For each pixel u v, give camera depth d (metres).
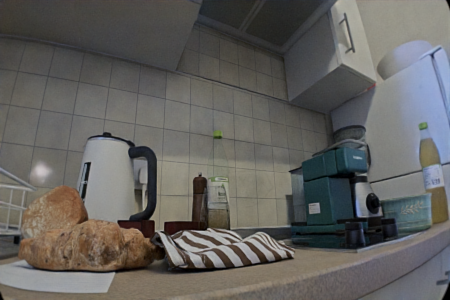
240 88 1.000
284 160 1.018
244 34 1.044
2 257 0.217
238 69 1.020
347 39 0.919
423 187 0.759
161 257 0.272
